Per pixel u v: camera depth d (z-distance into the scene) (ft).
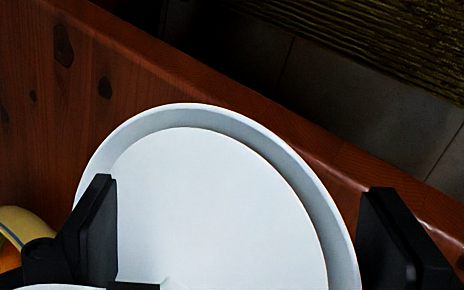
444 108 2.622
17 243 1.389
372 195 0.389
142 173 0.472
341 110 3.058
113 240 0.490
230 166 0.414
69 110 1.286
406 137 2.834
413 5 1.362
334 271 0.391
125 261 0.503
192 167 0.434
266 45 3.252
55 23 1.167
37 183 1.624
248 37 3.327
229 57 3.514
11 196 1.842
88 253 0.397
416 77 1.452
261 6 1.718
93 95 1.178
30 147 1.548
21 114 1.497
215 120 0.417
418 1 1.346
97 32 1.079
